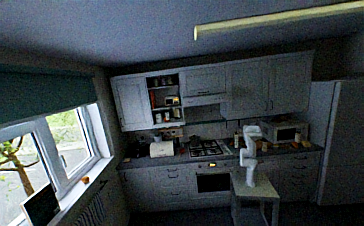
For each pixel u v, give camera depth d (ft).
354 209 6.185
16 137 3.159
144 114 6.685
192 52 5.734
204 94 6.346
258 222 5.377
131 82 6.300
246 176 5.604
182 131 7.685
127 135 8.070
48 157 3.774
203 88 6.305
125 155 7.450
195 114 7.647
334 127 5.422
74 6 1.755
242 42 5.075
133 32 2.835
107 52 4.073
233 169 6.286
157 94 7.388
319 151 5.964
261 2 2.278
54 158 3.936
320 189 6.252
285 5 2.502
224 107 6.745
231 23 2.806
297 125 6.327
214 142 7.571
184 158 6.431
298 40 6.132
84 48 3.441
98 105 5.621
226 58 6.913
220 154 6.340
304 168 6.029
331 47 6.665
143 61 6.354
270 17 2.762
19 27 2.082
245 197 4.770
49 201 3.342
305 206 6.593
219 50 6.071
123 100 6.521
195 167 6.313
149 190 6.714
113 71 7.216
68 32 2.456
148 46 4.001
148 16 2.256
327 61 6.823
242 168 6.272
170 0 1.894
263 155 6.036
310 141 6.469
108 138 6.081
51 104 3.492
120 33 2.800
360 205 6.319
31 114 2.997
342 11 2.702
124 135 7.770
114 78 6.243
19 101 2.801
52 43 2.860
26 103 2.924
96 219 4.388
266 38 4.932
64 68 4.119
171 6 2.047
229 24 2.809
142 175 6.512
